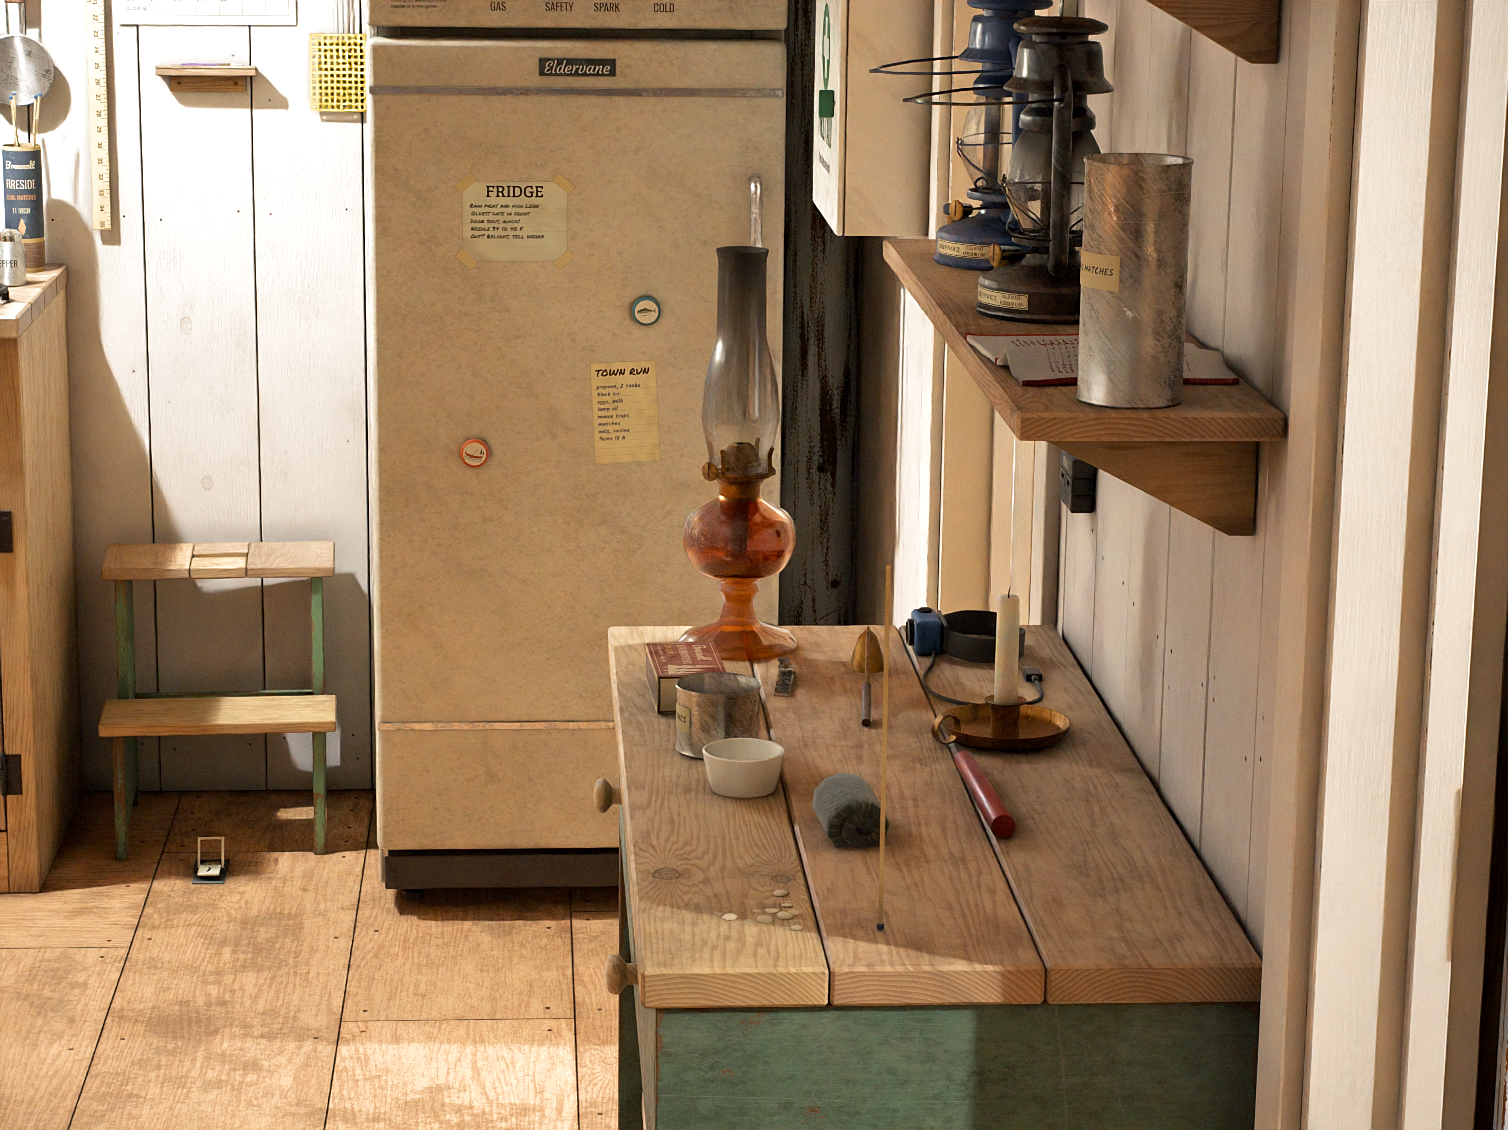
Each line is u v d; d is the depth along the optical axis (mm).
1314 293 2233
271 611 5597
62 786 5390
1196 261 2708
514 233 4803
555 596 4931
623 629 3358
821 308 5412
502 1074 4444
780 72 4777
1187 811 2751
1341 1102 2333
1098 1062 2452
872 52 4343
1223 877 2613
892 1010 2431
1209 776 2665
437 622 4928
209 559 5410
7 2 5307
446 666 4945
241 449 5530
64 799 5413
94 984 4756
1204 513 2487
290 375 5508
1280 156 2409
